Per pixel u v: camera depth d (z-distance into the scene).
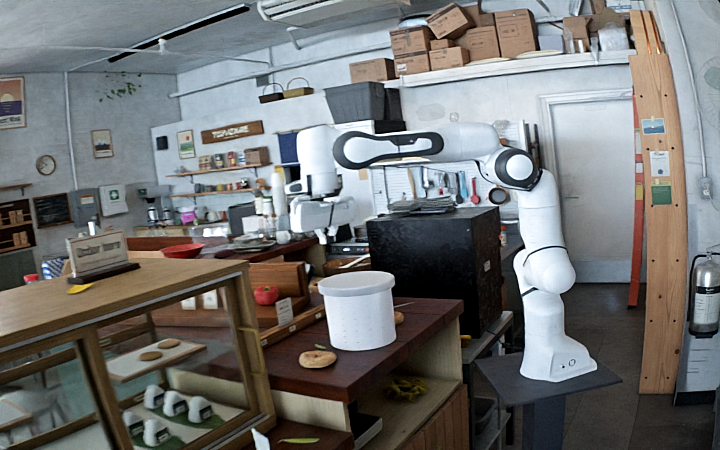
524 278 1.440
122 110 7.654
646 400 2.669
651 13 2.806
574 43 4.695
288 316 1.694
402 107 5.933
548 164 5.232
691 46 2.138
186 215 7.317
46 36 4.852
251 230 4.073
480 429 2.292
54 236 6.695
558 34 5.476
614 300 4.628
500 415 2.316
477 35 5.423
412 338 1.526
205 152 7.595
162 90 8.305
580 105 5.005
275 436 1.261
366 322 1.458
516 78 5.218
